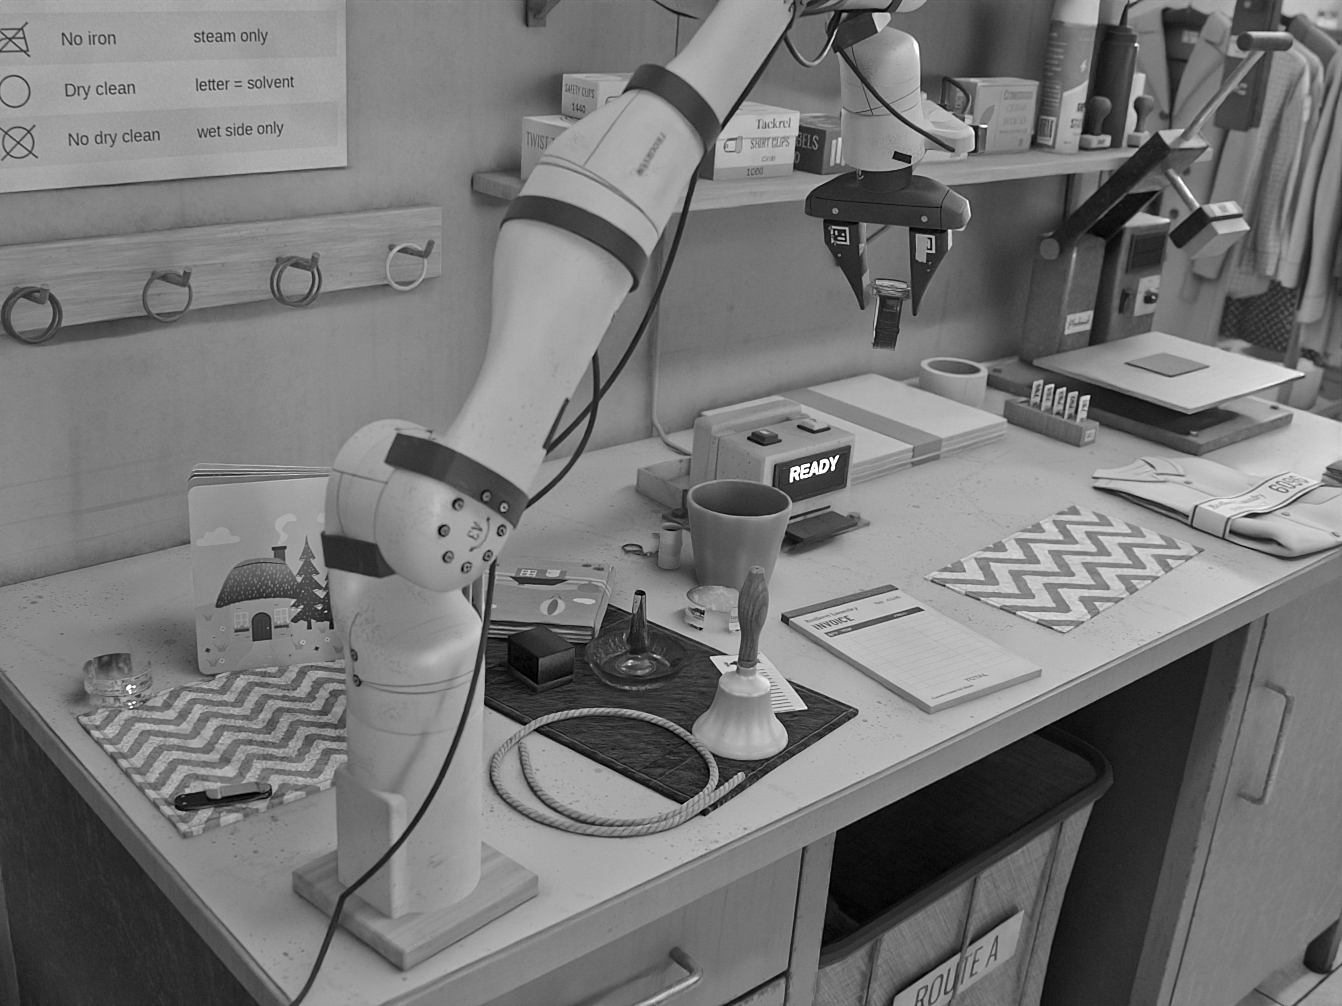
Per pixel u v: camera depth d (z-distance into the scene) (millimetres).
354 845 1019
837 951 1506
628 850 1133
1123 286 2371
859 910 2266
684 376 2017
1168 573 1693
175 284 1416
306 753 1221
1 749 1409
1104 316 2387
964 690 1385
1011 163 2032
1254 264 4218
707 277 1985
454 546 908
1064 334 2329
